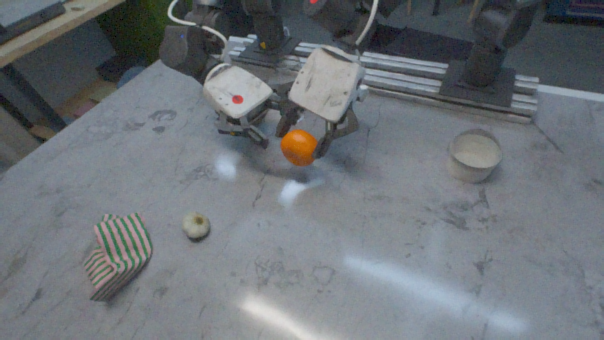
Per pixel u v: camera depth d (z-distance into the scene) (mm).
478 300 428
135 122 794
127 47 2015
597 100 658
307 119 723
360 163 616
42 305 497
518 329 400
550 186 532
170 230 563
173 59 523
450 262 467
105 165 699
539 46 2150
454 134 638
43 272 537
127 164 693
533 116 645
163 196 619
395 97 734
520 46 2173
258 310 453
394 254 485
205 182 630
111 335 454
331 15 424
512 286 435
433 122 668
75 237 578
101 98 1806
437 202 537
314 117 725
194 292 482
